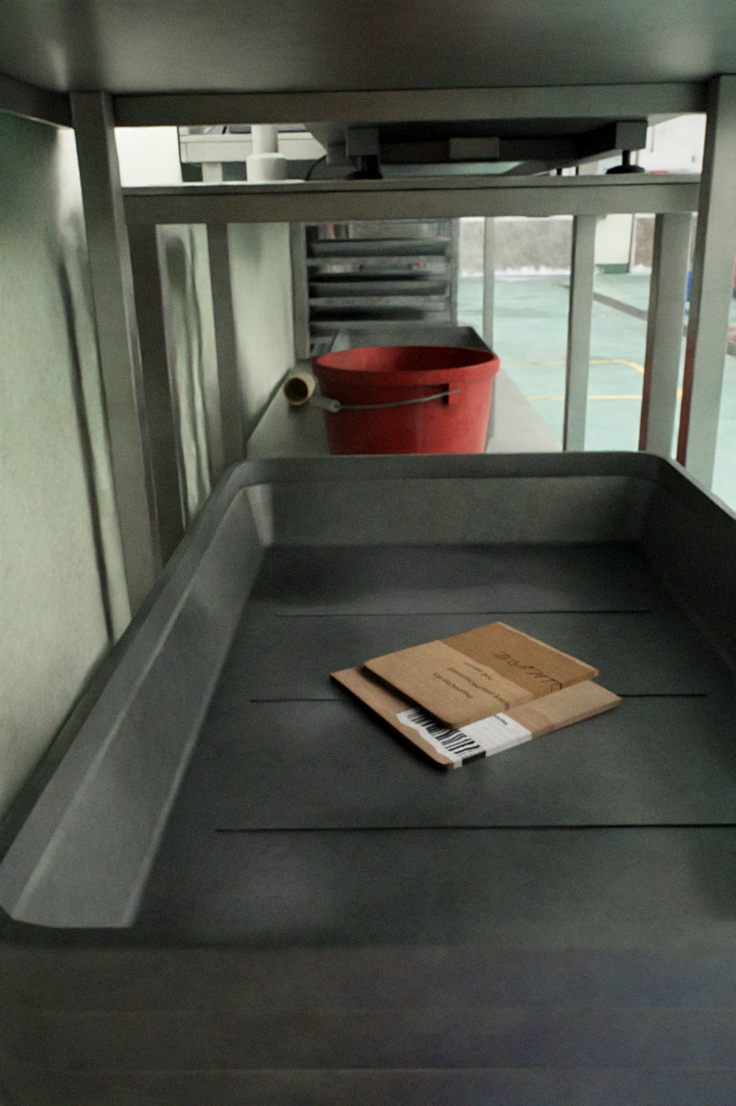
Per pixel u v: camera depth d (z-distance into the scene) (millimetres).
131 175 1390
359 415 1414
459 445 1440
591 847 408
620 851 405
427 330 2455
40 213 1020
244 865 401
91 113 1019
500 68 924
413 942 257
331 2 623
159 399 1229
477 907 374
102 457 1227
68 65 848
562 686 531
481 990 260
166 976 259
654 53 856
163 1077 272
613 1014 262
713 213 1046
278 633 625
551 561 742
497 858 402
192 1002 262
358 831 422
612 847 407
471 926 262
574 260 1691
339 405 1413
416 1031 265
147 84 977
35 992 264
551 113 1066
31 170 996
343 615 649
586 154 1313
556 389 3940
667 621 630
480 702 512
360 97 1062
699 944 255
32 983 263
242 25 690
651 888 382
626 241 10932
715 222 1049
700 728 499
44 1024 267
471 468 777
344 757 480
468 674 543
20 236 963
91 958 258
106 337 1099
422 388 1375
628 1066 268
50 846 332
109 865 368
